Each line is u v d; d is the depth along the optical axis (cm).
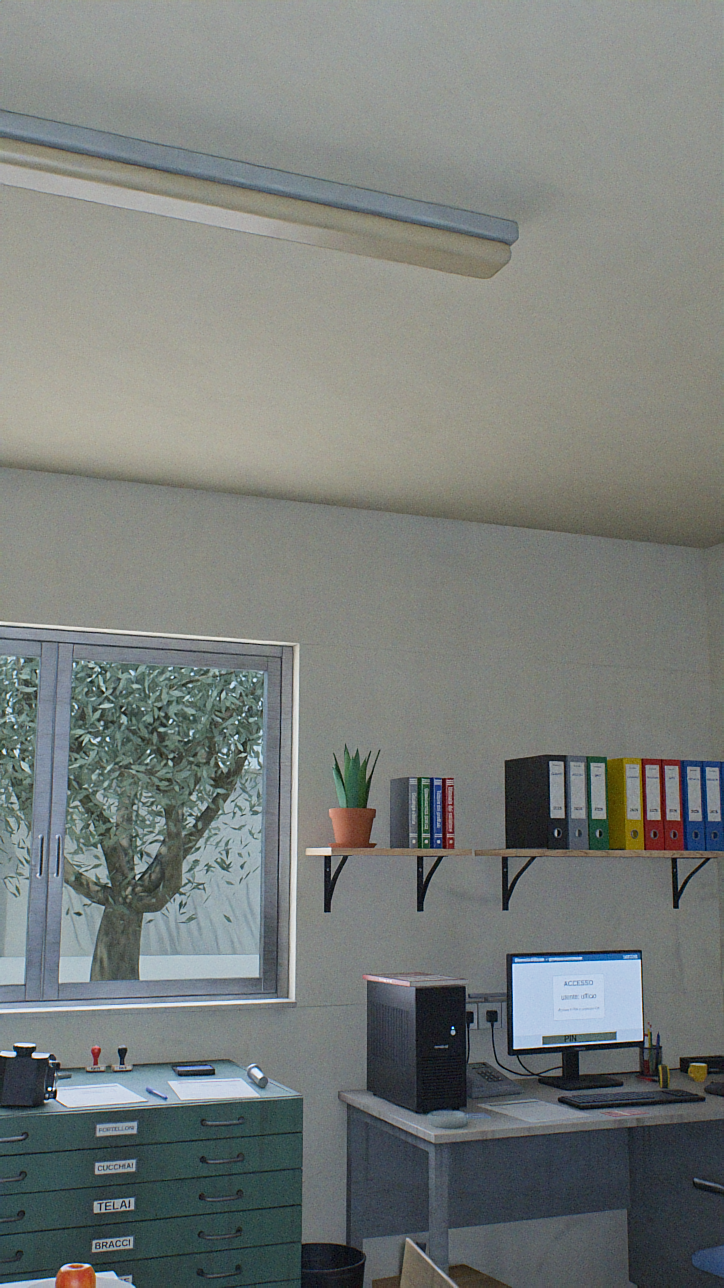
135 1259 320.4
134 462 403.3
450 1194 416.4
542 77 205.3
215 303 288.6
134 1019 397.7
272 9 189.2
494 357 318.7
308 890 425.6
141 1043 397.4
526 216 249.3
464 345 311.4
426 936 439.2
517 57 200.2
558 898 461.0
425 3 187.7
